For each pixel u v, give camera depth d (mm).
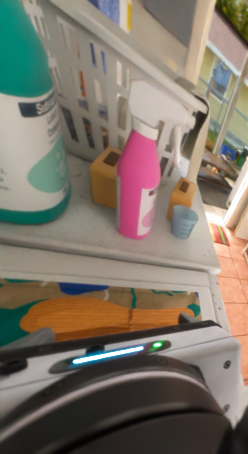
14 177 201
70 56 276
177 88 321
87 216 309
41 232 249
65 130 349
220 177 3383
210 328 105
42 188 229
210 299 334
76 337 187
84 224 295
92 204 332
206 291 341
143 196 274
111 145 384
